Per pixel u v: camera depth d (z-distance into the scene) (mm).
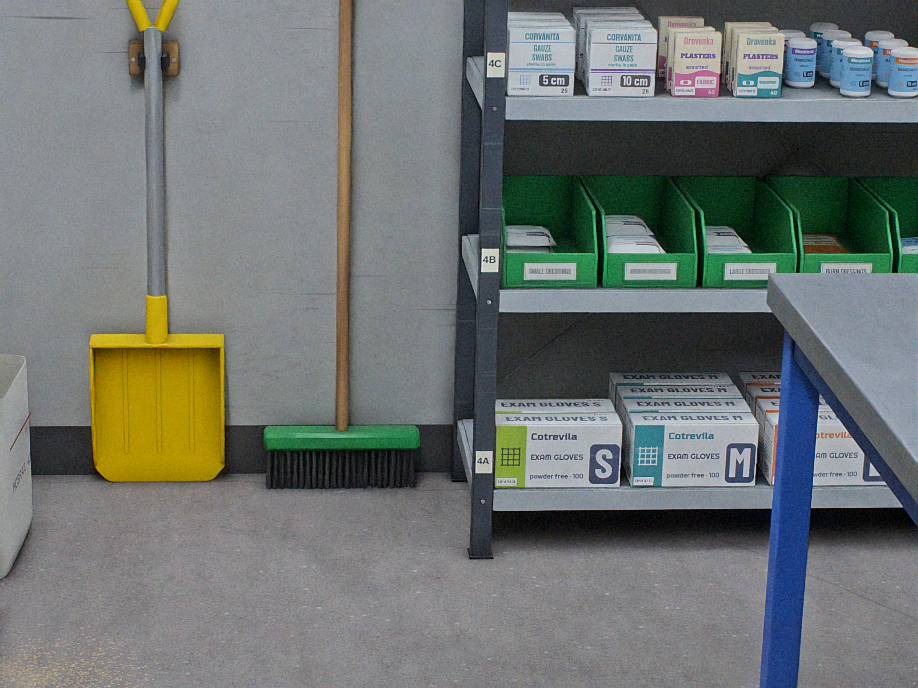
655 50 3844
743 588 3983
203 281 4338
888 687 3621
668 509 4334
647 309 3970
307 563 4041
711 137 4338
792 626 2820
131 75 4208
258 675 3606
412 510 4296
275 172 4286
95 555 4052
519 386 4456
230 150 4266
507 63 3845
